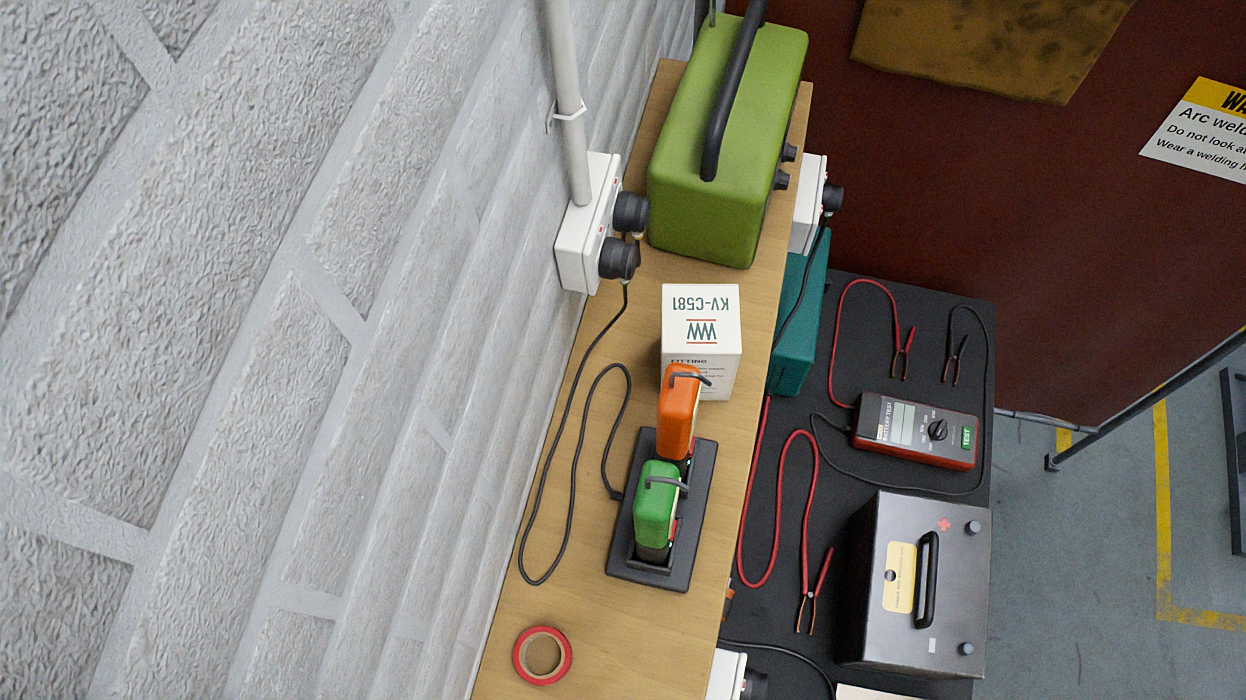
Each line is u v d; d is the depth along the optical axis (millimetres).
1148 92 905
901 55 945
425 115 362
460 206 435
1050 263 1300
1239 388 2160
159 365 214
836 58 1018
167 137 199
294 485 309
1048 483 2110
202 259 225
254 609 294
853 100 1085
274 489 294
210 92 211
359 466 370
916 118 1087
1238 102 860
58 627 185
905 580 992
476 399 540
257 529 285
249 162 238
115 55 171
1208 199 1037
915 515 1030
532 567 739
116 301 192
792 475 1239
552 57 521
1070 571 1996
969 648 932
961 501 1208
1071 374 1638
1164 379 1542
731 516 756
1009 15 846
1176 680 1841
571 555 744
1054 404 1794
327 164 288
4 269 152
